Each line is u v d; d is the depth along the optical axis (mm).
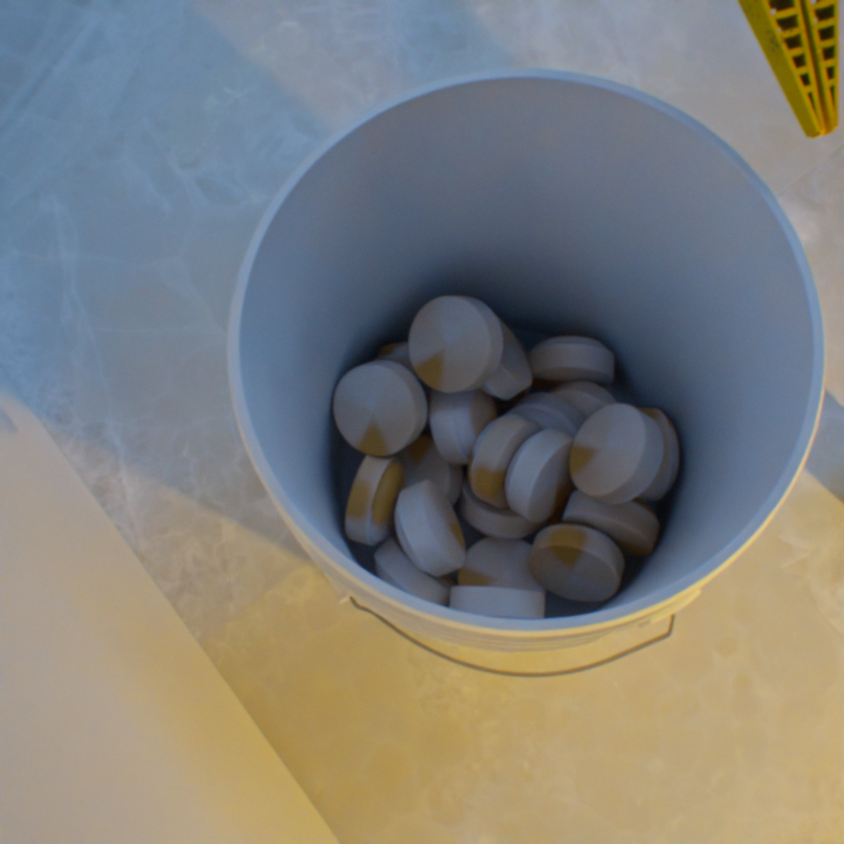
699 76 974
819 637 843
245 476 891
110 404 911
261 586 866
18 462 706
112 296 936
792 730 825
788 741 823
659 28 988
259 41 998
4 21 1012
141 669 616
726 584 855
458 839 812
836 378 897
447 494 821
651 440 731
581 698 836
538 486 769
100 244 949
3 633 440
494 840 811
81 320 931
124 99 986
